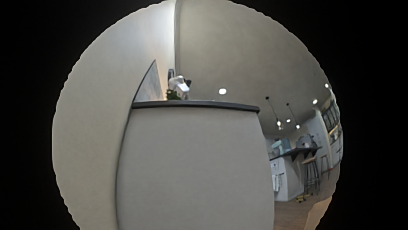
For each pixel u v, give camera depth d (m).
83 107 0.146
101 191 0.210
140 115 0.409
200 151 0.370
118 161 0.329
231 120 0.435
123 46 0.219
